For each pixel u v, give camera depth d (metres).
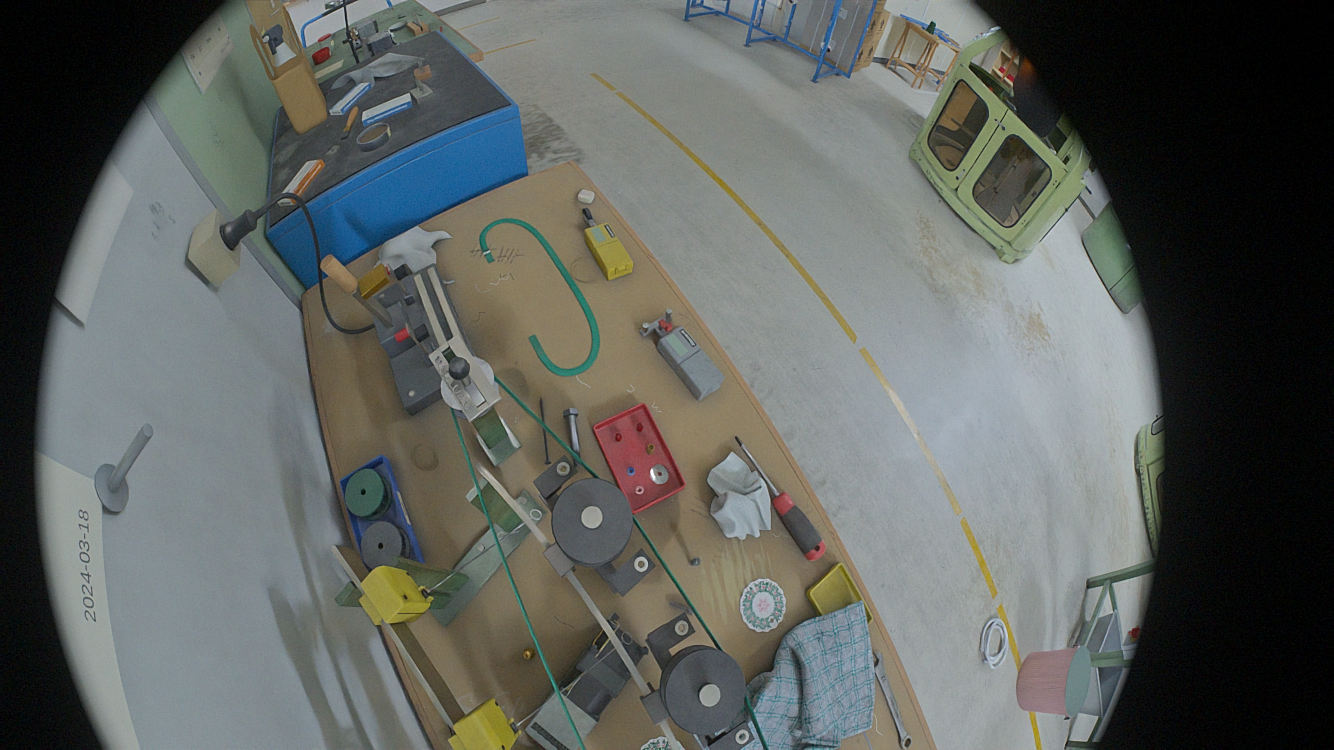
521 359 0.639
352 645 0.438
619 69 2.443
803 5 3.044
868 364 1.655
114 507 0.160
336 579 0.477
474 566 0.539
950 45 2.210
